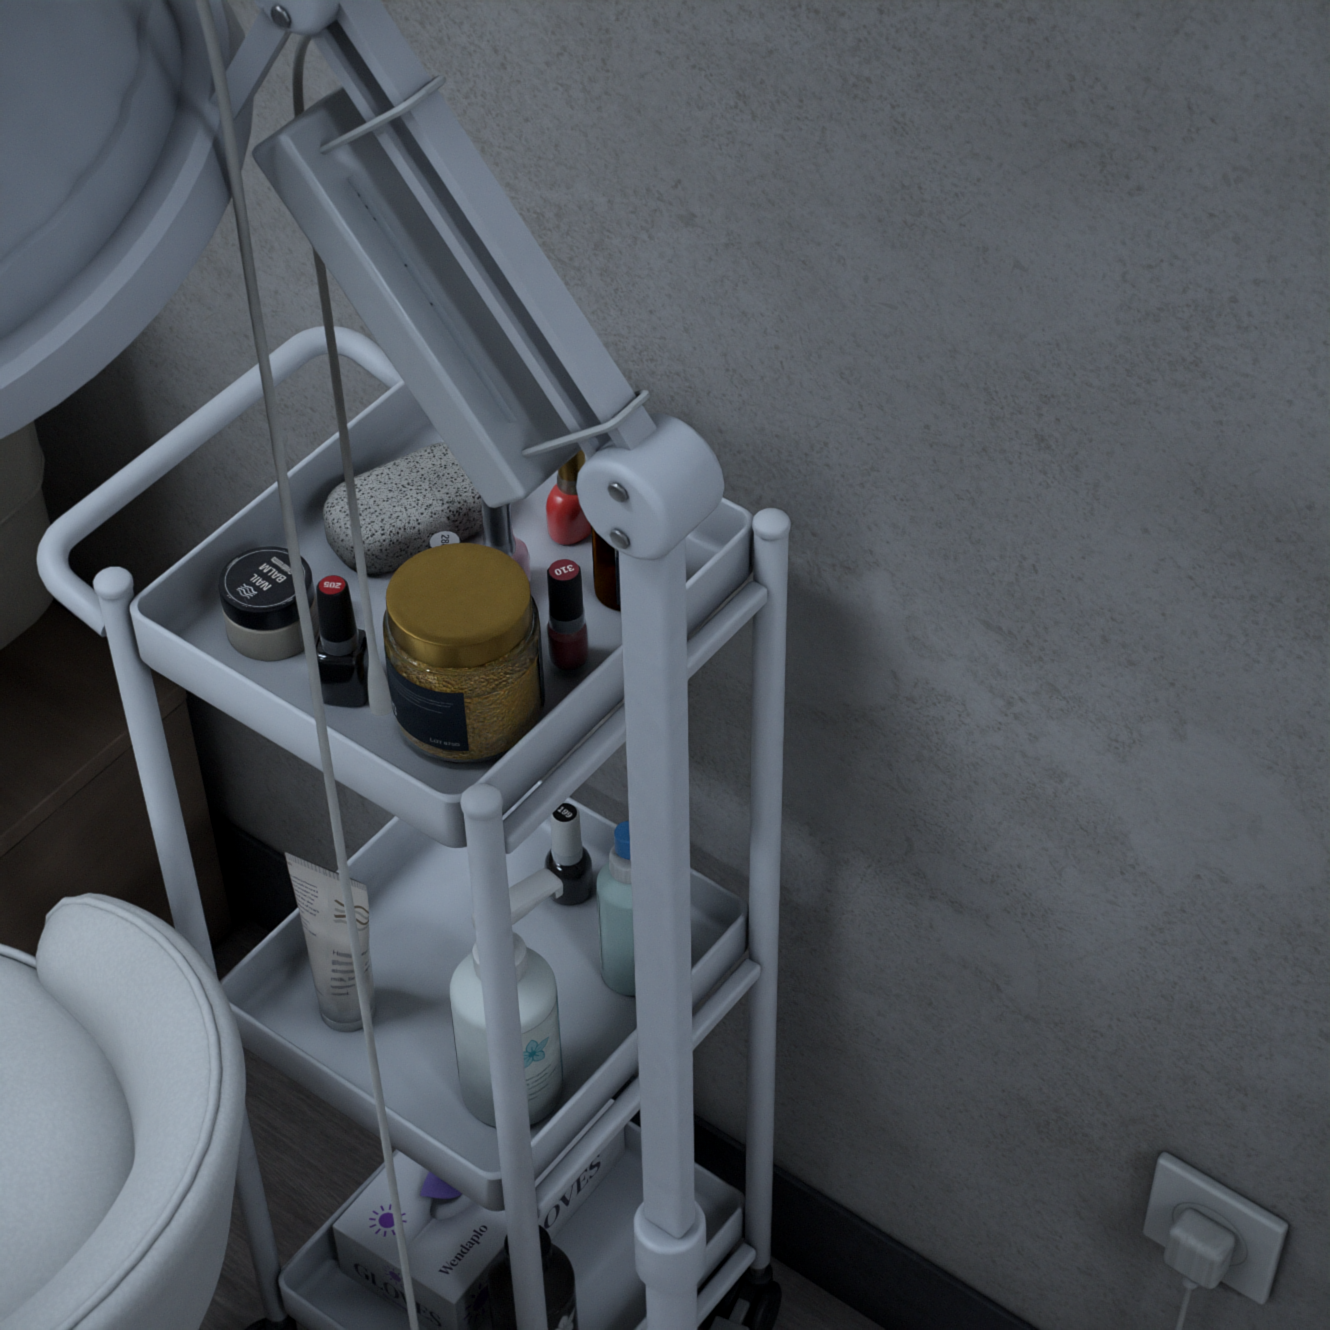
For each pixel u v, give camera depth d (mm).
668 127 1378
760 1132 1836
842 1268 1988
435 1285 1859
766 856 1626
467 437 976
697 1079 1964
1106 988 1590
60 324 917
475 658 1332
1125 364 1282
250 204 1647
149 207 930
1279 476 1264
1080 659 1429
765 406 1463
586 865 1721
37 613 1902
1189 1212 1648
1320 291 1184
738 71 1323
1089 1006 1611
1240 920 1477
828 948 1750
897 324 1361
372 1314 1913
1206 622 1353
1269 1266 1642
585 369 938
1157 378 1275
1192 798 1440
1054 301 1286
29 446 1793
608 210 1445
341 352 1576
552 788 1368
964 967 1667
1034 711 1478
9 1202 1467
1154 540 1341
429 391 974
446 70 1458
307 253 1641
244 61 928
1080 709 1453
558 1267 1791
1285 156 1153
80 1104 1509
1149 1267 1743
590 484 954
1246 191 1177
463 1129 1628
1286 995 1491
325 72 1524
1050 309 1290
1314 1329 1670
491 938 1380
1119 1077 1636
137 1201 1361
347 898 1219
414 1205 1902
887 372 1387
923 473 1417
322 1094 1637
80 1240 1454
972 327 1330
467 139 920
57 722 2014
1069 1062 1659
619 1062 1626
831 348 1402
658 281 1455
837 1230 1958
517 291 931
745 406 1473
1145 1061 1610
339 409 1108
